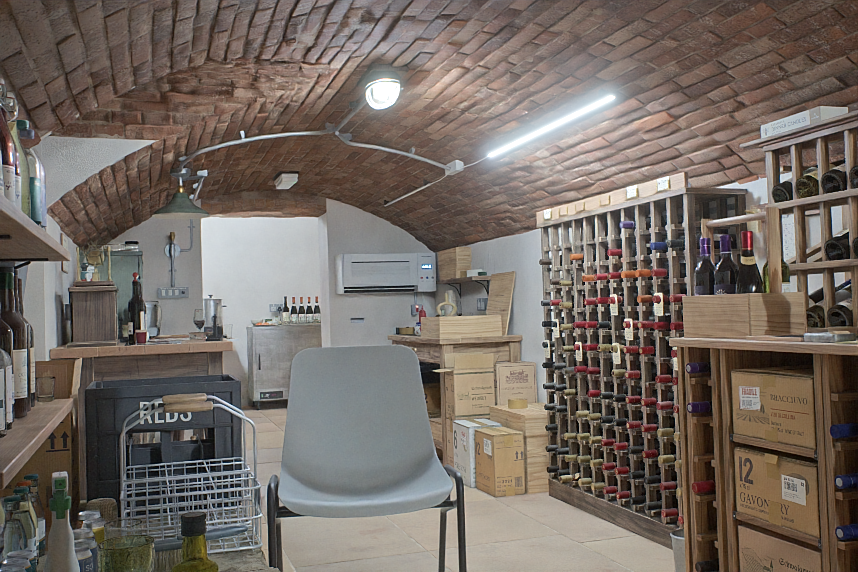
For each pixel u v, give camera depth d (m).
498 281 5.488
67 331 4.362
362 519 3.980
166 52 2.431
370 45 2.990
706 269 2.603
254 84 3.376
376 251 6.717
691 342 2.545
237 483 2.279
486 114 3.791
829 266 2.442
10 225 1.338
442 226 6.105
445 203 5.555
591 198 3.847
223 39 2.539
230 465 2.316
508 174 4.539
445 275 6.193
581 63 3.021
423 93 3.652
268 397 8.709
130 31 2.102
